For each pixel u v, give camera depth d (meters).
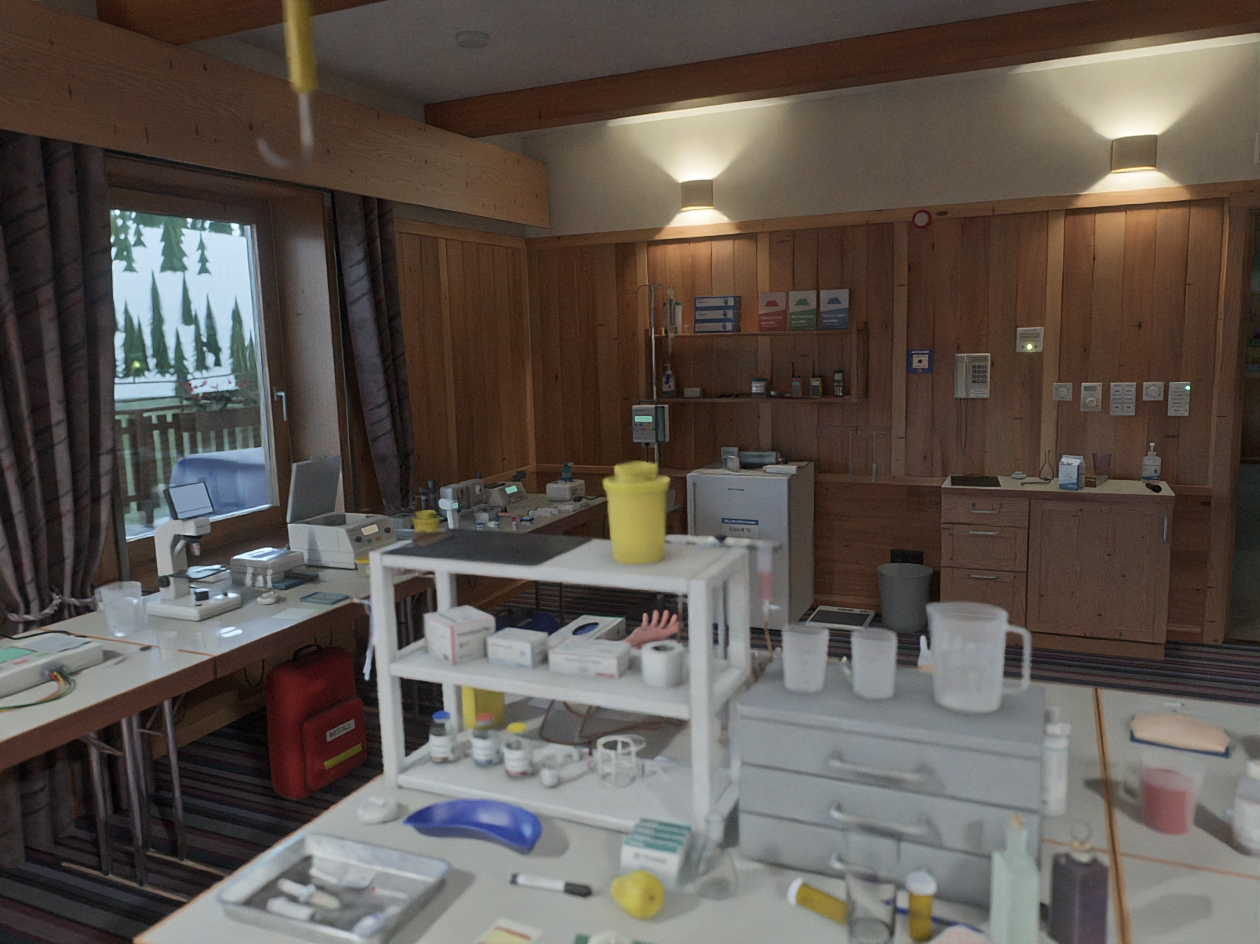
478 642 1.760
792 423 5.319
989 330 4.827
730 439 5.484
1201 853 1.495
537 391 5.965
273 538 4.259
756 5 3.542
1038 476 4.831
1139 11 3.537
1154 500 4.238
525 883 1.453
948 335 4.912
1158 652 4.407
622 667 1.659
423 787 1.761
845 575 5.319
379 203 4.394
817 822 1.437
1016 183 4.680
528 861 1.531
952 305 4.883
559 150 5.665
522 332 5.849
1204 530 4.561
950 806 1.350
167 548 3.003
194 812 3.239
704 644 1.482
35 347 2.940
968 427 4.937
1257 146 4.216
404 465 4.556
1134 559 4.336
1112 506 4.336
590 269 5.694
